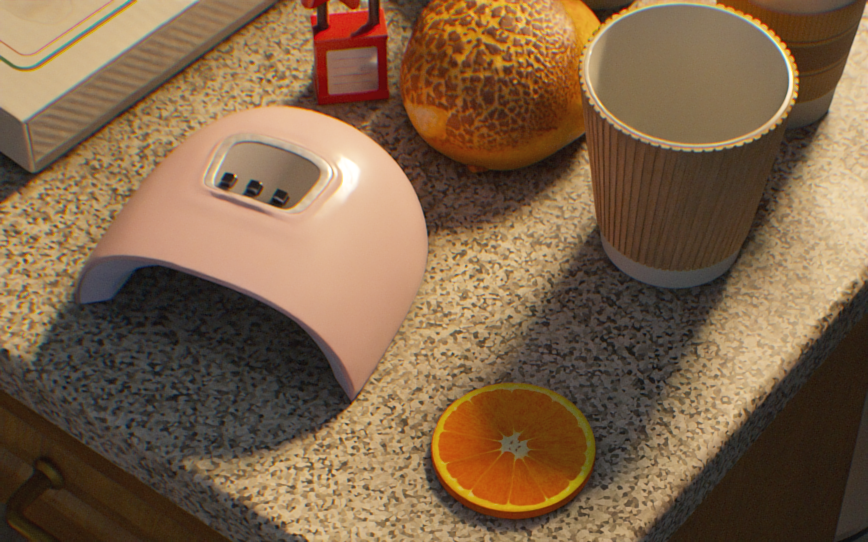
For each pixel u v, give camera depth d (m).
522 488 1.075
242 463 1.082
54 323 1.127
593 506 1.078
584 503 1.079
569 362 1.129
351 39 1.191
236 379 1.112
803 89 1.203
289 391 1.109
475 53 1.163
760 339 1.144
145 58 1.197
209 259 1.081
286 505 1.070
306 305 1.079
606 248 1.167
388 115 1.223
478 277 1.158
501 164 1.188
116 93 1.193
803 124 1.232
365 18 1.200
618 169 1.096
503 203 1.189
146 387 1.106
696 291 1.160
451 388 1.115
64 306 1.133
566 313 1.147
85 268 1.109
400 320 1.132
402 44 1.255
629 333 1.142
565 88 1.171
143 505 1.202
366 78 1.215
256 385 1.110
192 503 1.094
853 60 1.267
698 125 1.172
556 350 1.133
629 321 1.146
